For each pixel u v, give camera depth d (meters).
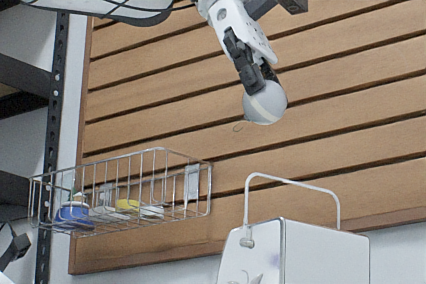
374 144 2.187
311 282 1.603
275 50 2.410
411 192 2.105
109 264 2.530
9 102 2.939
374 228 2.142
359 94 2.242
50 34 2.932
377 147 2.180
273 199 2.300
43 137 2.832
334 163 2.232
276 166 2.319
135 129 2.605
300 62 2.359
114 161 2.618
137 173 2.561
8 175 2.639
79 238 2.619
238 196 2.358
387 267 2.113
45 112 2.855
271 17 2.444
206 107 2.486
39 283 2.674
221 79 2.483
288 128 2.328
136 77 2.669
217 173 2.412
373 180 2.164
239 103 2.430
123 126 2.632
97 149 2.666
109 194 2.593
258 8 1.843
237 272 1.644
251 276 1.619
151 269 2.478
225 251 1.676
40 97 2.864
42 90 2.774
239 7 1.834
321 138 2.289
